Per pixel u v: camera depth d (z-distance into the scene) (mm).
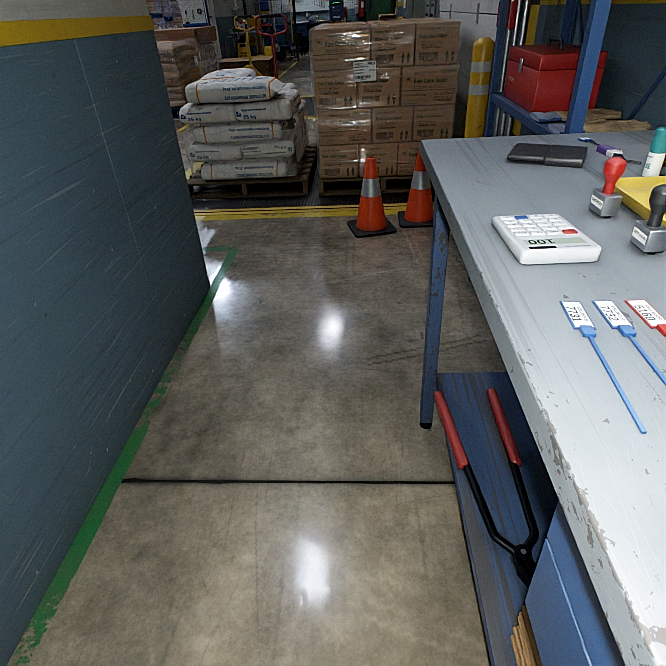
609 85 1637
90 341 1475
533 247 608
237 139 3668
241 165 3779
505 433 1304
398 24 3170
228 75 3897
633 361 443
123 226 1688
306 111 6997
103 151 1566
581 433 373
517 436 1333
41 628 1182
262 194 3860
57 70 1336
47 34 1294
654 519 310
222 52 11363
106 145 1586
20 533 1166
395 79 3330
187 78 7157
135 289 1769
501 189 859
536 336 483
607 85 1651
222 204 3749
